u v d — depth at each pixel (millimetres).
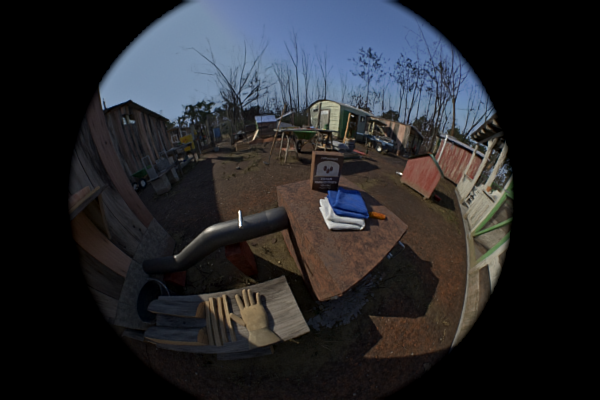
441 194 1533
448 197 1409
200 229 1026
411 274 532
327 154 498
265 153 3332
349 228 384
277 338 228
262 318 285
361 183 1770
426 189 1325
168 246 697
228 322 252
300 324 280
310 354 273
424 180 1337
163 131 3396
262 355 240
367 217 396
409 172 1631
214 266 727
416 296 376
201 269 680
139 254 335
